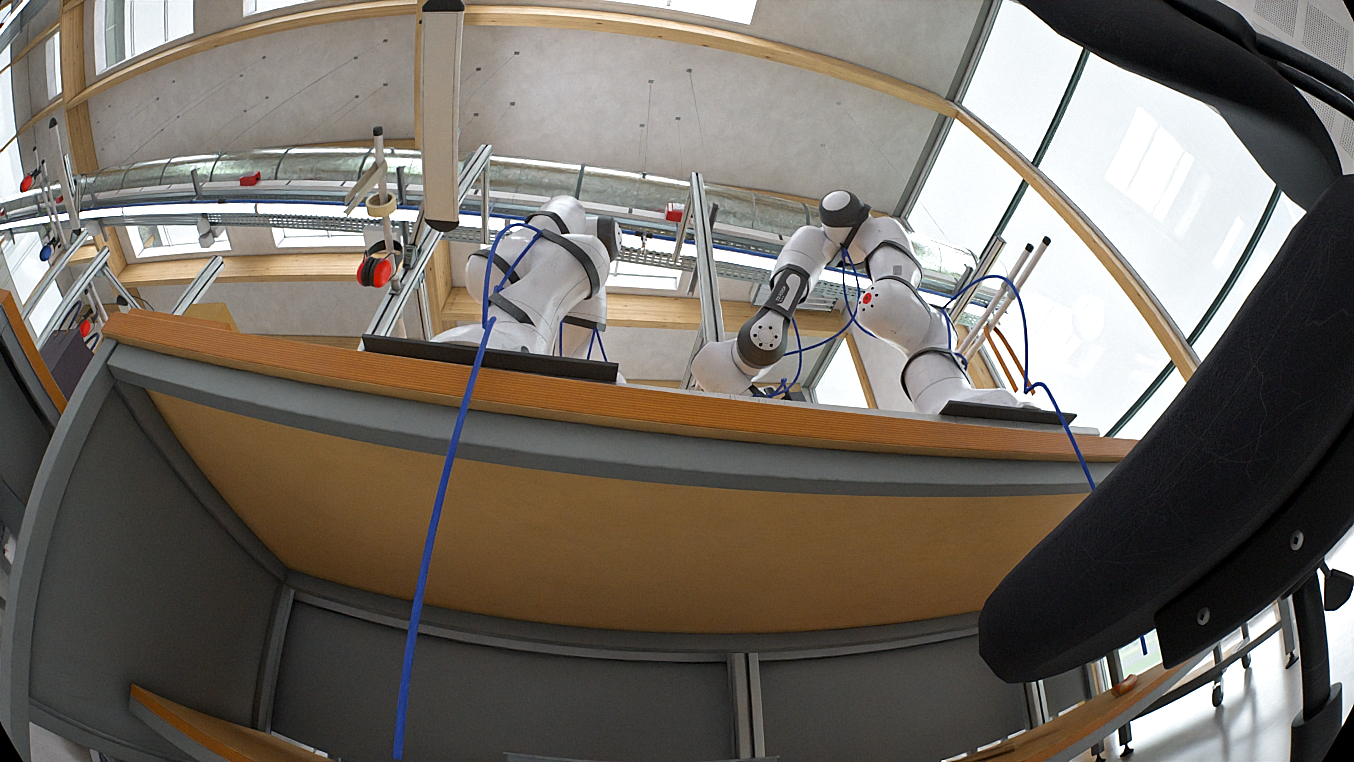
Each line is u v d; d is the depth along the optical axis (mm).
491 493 591
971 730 1057
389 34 5089
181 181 3011
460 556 742
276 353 439
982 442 563
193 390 395
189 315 916
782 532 676
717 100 5873
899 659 1215
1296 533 91
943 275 3607
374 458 542
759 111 6042
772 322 1032
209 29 3887
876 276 1022
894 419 559
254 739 484
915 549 764
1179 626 174
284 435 515
